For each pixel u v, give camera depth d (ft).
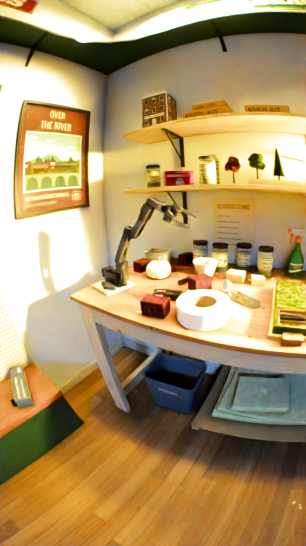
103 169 4.353
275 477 1.148
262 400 2.271
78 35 2.150
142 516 0.735
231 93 2.572
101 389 3.792
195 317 1.686
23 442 1.331
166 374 3.804
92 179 4.139
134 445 2.310
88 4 1.441
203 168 2.608
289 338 1.305
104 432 2.544
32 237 3.016
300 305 1.656
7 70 1.365
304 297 1.793
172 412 3.208
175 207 2.159
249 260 2.975
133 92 3.427
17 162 2.382
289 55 1.641
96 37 2.610
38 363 2.996
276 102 2.253
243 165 2.943
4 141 2.048
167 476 1.608
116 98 3.667
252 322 1.737
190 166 3.389
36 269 3.139
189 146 3.284
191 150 3.290
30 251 3.000
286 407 1.962
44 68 2.024
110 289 2.554
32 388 2.155
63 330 3.701
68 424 2.319
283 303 1.762
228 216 3.300
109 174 4.300
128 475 1.583
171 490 1.298
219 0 1.422
